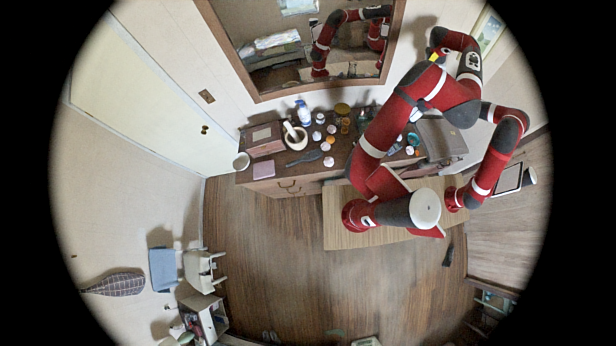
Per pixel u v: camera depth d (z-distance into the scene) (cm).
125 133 59.4
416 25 26.5
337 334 87.7
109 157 47.7
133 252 55.4
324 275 121.3
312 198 152.7
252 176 82.4
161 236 95.3
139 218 74.1
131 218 64.9
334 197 80.9
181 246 118.6
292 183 94.9
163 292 62.4
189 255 105.7
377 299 98.0
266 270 132.6
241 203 166.1
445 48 20.9
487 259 45.9
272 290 122.7
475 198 29.7
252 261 138.6
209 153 126.8
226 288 128.7
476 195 28.9
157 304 51.5
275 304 115.2
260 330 100.7
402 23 28.4
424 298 80.1
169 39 24.9
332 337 86.7
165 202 112.8
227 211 165.8
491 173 20.2
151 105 52.0
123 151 63.1
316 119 82.7
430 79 18.2
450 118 20.4
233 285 129.6
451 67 39.4
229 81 59.0
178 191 136.0
